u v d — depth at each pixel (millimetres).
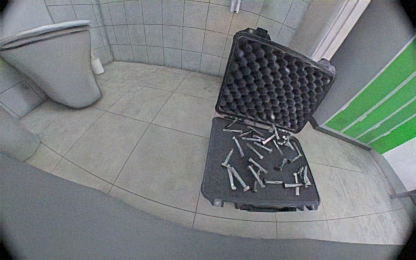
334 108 594
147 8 648
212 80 967
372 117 488
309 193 291
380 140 579
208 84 900
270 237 284
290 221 320
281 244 202
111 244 68
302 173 324
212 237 220
